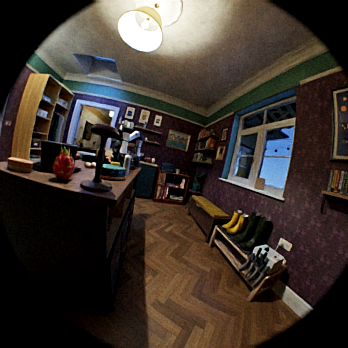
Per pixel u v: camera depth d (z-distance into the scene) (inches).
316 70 27.71
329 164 25.92
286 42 30.82
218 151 95.79
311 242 26.11
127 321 17.23
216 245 60.42
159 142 120.87
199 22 35.73
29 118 50.43
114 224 26.04
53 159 16.40
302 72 34.01
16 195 10.07
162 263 41.08
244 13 26.23
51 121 72.01
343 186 18.96
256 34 33.73
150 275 34.09
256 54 44.47
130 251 42.79
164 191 108.27
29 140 52.85
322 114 28.24
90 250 14.77
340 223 19.50
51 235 12.54
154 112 115.10
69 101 86.20
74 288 14.12
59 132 85.69
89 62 78.41
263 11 22.51
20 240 10.37
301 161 35.95
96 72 86.51
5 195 9.20
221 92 88.37
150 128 116.25
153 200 105.70
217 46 47.40
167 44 51.82
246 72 59.55
